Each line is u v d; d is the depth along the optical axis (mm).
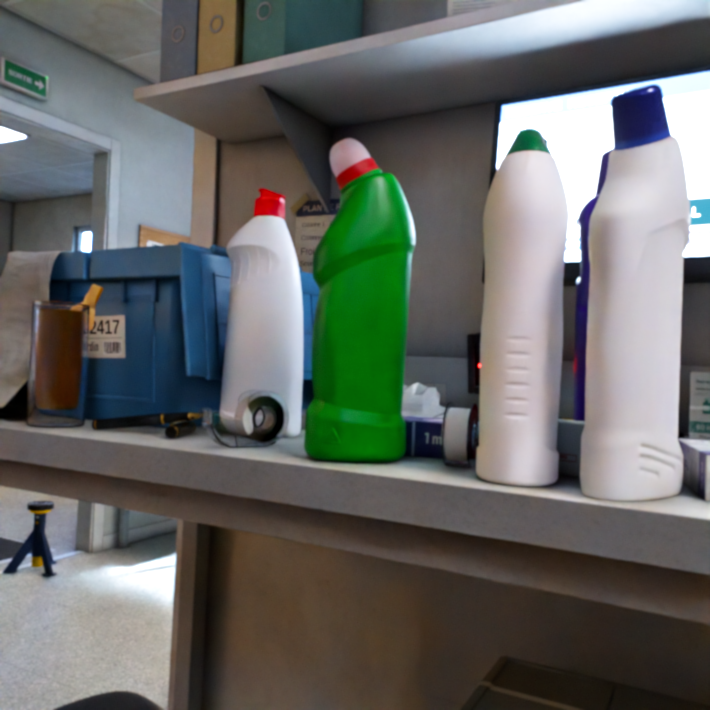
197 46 1167
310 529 597
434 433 623
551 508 451
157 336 796
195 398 814
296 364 742
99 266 821
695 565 410
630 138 476
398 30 975
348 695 1276
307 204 1354
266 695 1366
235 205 1449
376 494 515
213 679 1433
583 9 870
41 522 3232
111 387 835
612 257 451
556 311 499
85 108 3460
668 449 465
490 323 505
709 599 447
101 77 3539
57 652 2367
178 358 788
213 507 652
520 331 488
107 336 836
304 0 1121
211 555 1448
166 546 3721
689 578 453
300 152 1237
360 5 1287
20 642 2440
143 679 2189
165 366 791
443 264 1212
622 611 1050
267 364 734
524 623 1122
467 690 1165
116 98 3621
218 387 847
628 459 447
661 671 1022
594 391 458
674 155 473
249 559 1399
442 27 941
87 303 804
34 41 3218
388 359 571
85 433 712
